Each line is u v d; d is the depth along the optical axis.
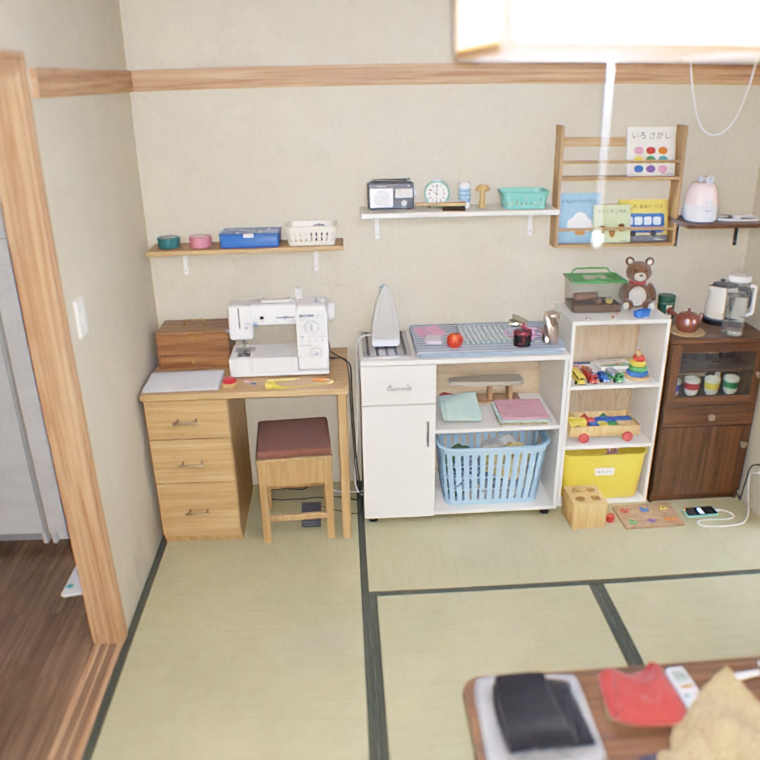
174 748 2.152
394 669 2.446
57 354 2.151
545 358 2.974
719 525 3.188
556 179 3.052
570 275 3.176
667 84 2.980
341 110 2.954
